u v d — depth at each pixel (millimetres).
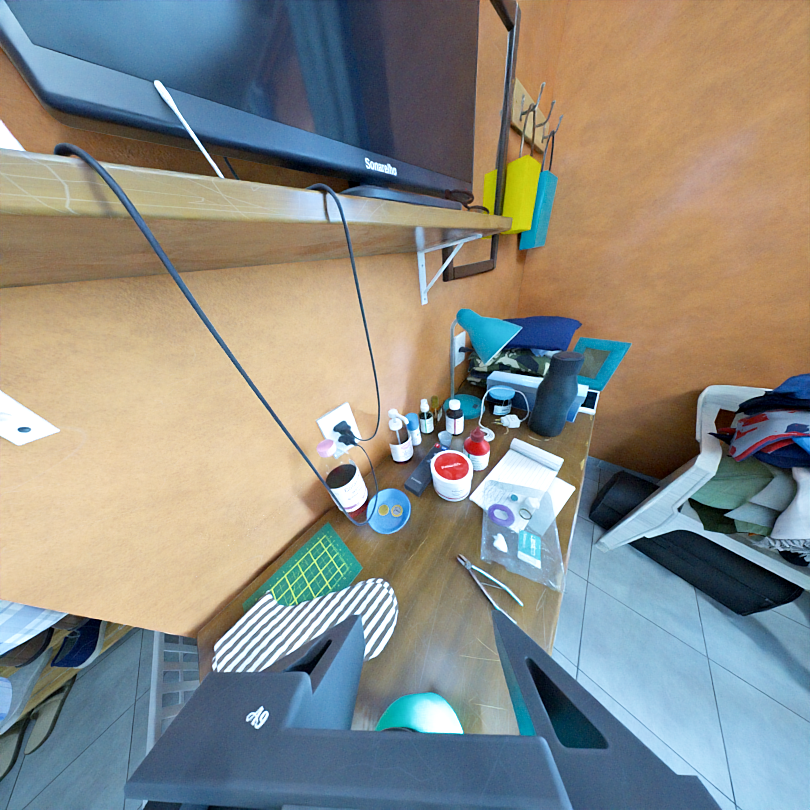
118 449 229
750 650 694
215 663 292
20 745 772
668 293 818
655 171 709
